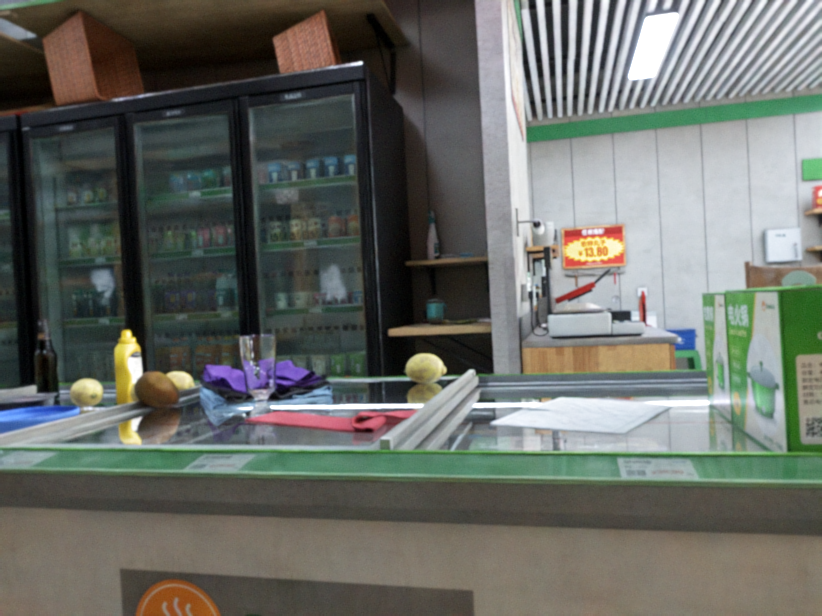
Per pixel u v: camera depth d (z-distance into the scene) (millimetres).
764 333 854
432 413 1127
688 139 6242
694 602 709
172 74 3810
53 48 3070
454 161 3411
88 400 1603
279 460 850
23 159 3211
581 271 6522
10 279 3963
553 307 3637
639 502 692
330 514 799
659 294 6345
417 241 3472
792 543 683
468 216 3401
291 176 2998
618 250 6405
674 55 4956
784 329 794
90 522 901
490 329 2709
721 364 1099
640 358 2541
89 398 1603
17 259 3156
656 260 6344
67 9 3016
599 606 734
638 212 6373
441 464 790
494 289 2631
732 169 6153
